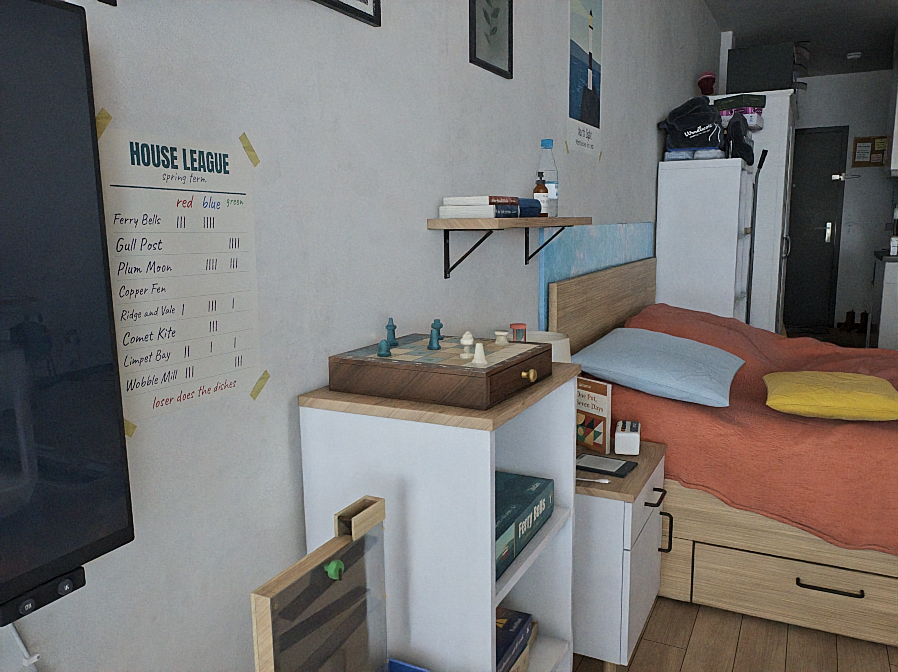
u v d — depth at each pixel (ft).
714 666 6.326
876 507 6.220
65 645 2.735
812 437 6.539
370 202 4.407
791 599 6.796
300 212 3.817
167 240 3.036
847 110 23.832
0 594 2.198
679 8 12.940
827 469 6.466
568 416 4.552
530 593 4.878
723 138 11.959
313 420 3.801
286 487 3.857
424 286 5.088
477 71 5.638
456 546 3.516
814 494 6.454
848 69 23.003
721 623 6.991
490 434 3.339
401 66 4.628
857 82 23.584
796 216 24.991
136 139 2.873
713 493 6.887
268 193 3.585
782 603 6.840
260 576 3.714
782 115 13.523
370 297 4.474
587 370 7.100
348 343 4.292
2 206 2.128
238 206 3.401
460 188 5.501
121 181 2.822
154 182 2.961
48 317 2.278
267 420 3.686
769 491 6.556
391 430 3.584
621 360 7.055
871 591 6.471
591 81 8.363
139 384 2.960
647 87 11.030
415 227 4.921
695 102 11.254
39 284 2.245
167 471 3.124
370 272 4.456
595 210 8.881
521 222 5.168
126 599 2.973
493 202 4.928
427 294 5.136
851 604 6.564
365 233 4.380
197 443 3.269
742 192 12.534
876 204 23.875
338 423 3.728
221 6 3.232
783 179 13.682
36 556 2.293
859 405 6.455
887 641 6.475
